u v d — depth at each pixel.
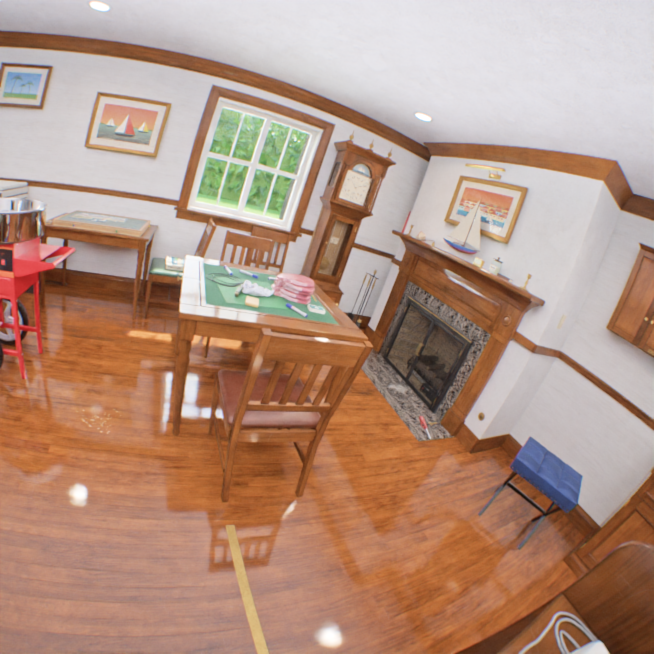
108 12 1.227
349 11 1.099
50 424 1.292
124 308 2.656
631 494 1.265
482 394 2.329
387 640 0.907
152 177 2.571
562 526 1.696
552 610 0.350
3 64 1.391
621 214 1.675
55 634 0.544
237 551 1.145
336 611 1.001
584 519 1.657
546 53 0.834
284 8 1.180
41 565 0.718
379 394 2.774
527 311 2.031
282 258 3.340
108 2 1.102
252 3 1.162
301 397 1.257
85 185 2.342
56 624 0.574
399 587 1.161
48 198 2.235
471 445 2.318
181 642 0.717
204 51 1.939
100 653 0.566
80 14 1.201
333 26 1.287
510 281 2.049
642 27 0.422
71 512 0.970
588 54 0.692
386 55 1.471
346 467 1.844
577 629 0.308
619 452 1.567
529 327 2.014
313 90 2.515
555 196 1.818
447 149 2.804
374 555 1.309
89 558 0.845
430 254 2.923
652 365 1.448
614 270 1.757
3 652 0.402
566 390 2.067
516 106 1.426
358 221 3.250
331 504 1.550
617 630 0.264
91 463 1.229
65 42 1.549
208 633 0.783
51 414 1.348
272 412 1.389
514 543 1.510
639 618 0.242
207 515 1.260
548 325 1.899
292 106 2.671
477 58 1.137
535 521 1.716
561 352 2.134
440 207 2.951
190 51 1.955
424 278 3.065
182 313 1.296
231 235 2.491
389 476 1.867
